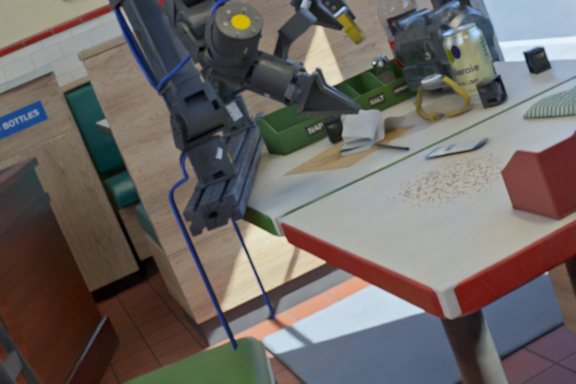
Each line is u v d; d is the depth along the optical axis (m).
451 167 1.245
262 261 3.220
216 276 3.175
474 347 1.700
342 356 2.711
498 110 1.455
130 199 4.253
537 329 2.393
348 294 3.208
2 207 3.071
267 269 3.227
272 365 2.860
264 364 1.598
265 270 3.225
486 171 1.165
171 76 1.492
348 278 3.347
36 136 4.145
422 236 1.022
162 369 1.715
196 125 1.491
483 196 1.074
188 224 3.137
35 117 4.139
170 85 1.490
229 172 1.534
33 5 4.607
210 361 1.659
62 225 4.184
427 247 0.982
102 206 4.233
